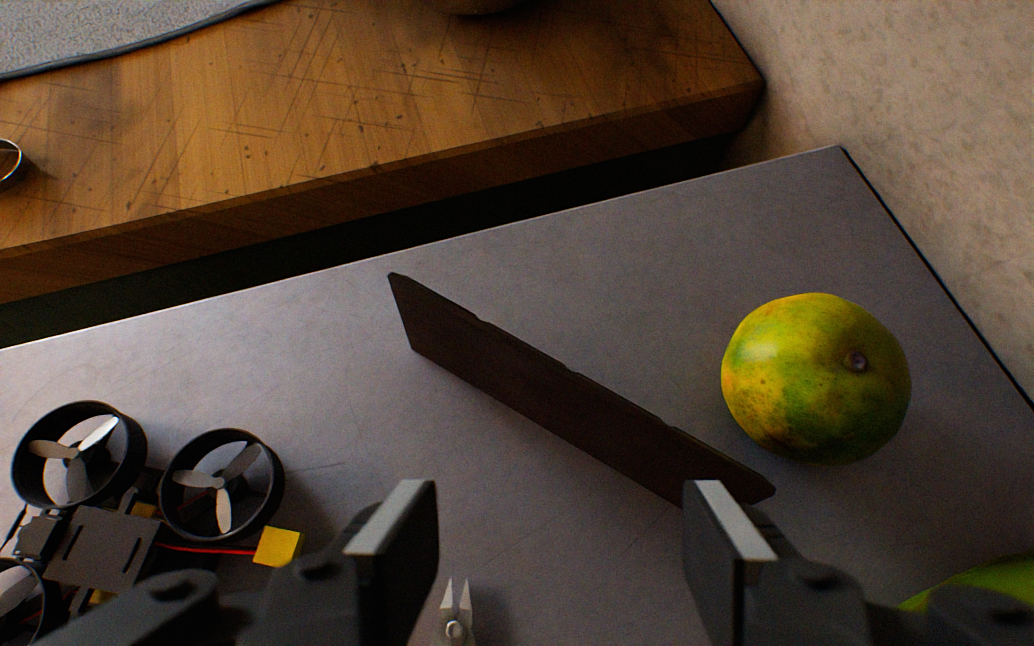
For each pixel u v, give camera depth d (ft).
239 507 0.885
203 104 1.344
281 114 1.332
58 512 0.880
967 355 1.002
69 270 1.253
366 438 0.933
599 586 0.839
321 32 1.455
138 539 0.797
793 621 0.219
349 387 0.971
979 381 0.981
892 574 0.847
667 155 1.581
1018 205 0.907
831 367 0.768
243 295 1.047
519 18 1.482
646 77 1.390
